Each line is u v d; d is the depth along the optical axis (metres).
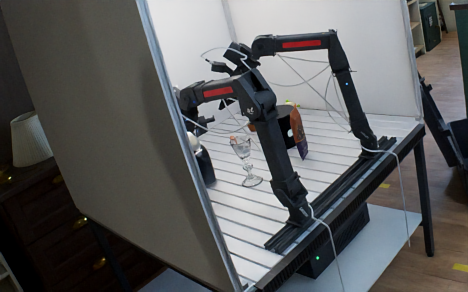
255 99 1.204
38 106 1.557
